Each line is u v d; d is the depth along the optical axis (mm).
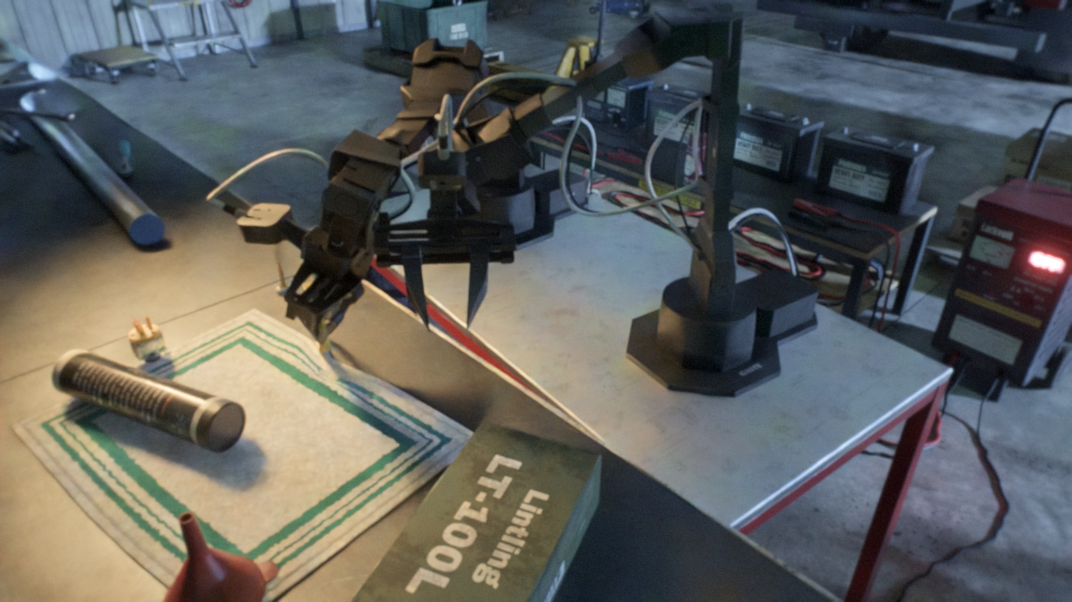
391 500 721
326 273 813
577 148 3168
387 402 850
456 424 817
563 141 3218
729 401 919
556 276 1191
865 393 932
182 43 5800
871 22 5182
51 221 1277
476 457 684
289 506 715
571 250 1269
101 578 647
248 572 623
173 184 1420
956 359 2469
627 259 1241
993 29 4661
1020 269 2209
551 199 1361
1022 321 2254
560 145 3209
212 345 949
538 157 3371
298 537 682
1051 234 2108
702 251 943
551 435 806
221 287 1082
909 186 2538
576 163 3174
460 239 782
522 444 699
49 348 948
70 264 1143
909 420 1025
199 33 6577
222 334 971
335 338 968
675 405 912
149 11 5795
